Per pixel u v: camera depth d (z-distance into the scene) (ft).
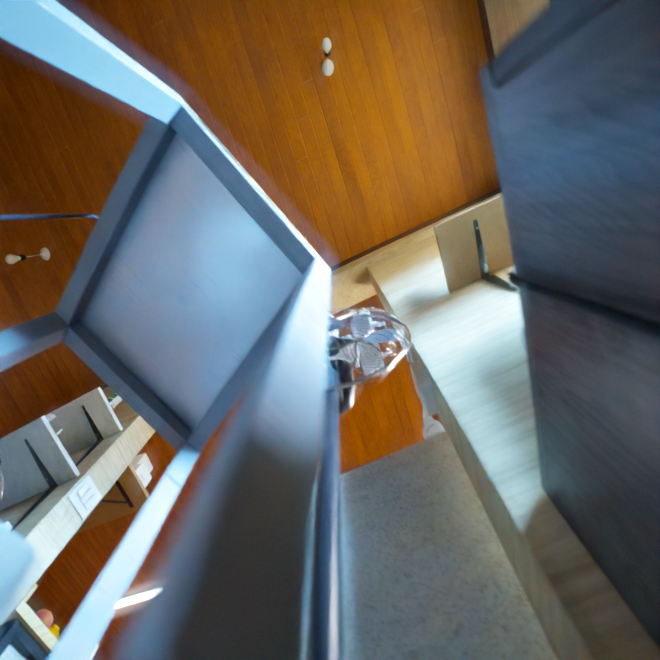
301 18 6.458
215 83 6.808
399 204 7.543
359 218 7.642
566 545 1.012
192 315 2.003
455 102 6.899
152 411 2.063
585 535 0.947
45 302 8.215
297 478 0.384
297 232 1.866
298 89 6.856
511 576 1.504
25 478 4.067
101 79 1.056
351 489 2.533
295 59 6.685
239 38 6.560
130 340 2.052
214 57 6.660
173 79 6.772
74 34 0.875
